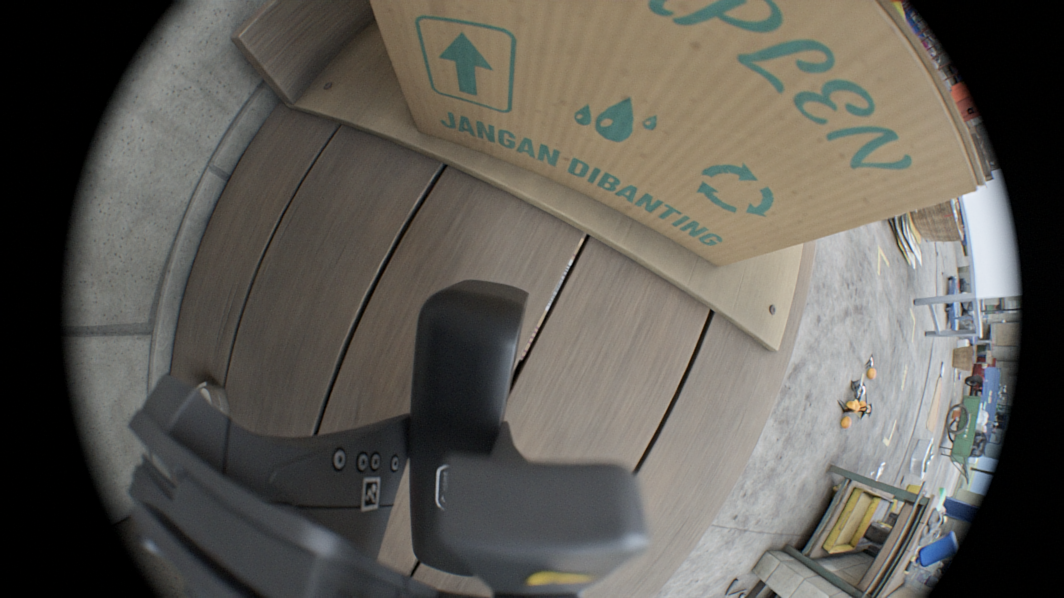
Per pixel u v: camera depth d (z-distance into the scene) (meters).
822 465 1.111
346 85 0.208
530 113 0.152
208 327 0.193
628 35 0.081
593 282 0.235
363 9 0.184
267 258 0.206
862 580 0.453
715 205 0.160
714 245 0.204
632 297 0.238
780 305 0.242
